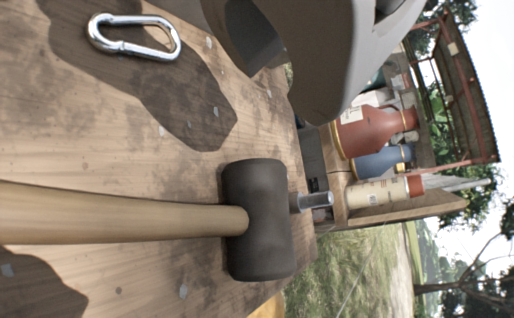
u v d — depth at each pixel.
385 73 6.590
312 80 0.096
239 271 0.213
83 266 0.133
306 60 0.088
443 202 0.569
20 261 0.103
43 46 0.131
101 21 0.164
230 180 0.235
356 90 0.095
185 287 0.194
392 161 0.800
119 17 0.177
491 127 3.691
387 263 6.439
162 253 0.185
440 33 4.765
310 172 1.305
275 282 0.310
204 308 0.206
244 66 0.141
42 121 0.128
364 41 0.071
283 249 0.218
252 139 0.335
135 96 0.193
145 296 0.163
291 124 0.462
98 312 0.132
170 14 0.244
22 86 0.119
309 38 0.078
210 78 0.284
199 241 0.221
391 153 0.798
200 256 0.218
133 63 0.196
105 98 0.169
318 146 1.285
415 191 0.606
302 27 0.076
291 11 0.073
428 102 7.187
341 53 0.073
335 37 0.070
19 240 0.089
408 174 4.590
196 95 0.258
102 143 0.162
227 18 0.103
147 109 0.202
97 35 0.158
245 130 0.325
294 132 0.466
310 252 0.420
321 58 0.082
